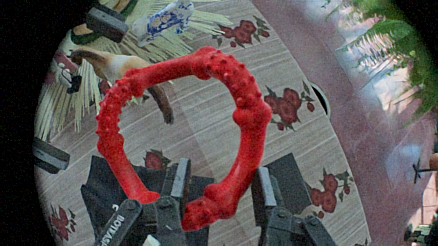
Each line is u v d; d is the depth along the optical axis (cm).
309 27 136.8
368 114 136.7
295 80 39.9
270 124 37.9
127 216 7.8
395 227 132.9
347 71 137.8
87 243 27.5
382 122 139.8
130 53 34.2
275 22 130.7
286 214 10.0
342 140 127.9
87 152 30.3
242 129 13.6
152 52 35.0
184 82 35.8
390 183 134.9
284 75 39.6
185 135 34.8
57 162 6.9
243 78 12.2
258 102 12.7
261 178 12.6
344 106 131.9
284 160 36.1
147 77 13.9
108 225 6.9
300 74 40.1
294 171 36.2
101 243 6.0
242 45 39.0
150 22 29.4
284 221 9.8
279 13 133.1
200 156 34.8
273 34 40.3
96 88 31.8
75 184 28.8
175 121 34.7
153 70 14.0
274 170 35.4
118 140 13.2
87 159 30.2
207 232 33.0
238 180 13.4
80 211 28.3
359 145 130.7
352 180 39.6
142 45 34.1
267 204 10.8
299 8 138.9
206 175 34.6
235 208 12.7
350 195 39.3
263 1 132.4
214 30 38.3
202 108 35.9
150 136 33.5
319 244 8.7
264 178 12.6
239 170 13.7
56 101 28.9
